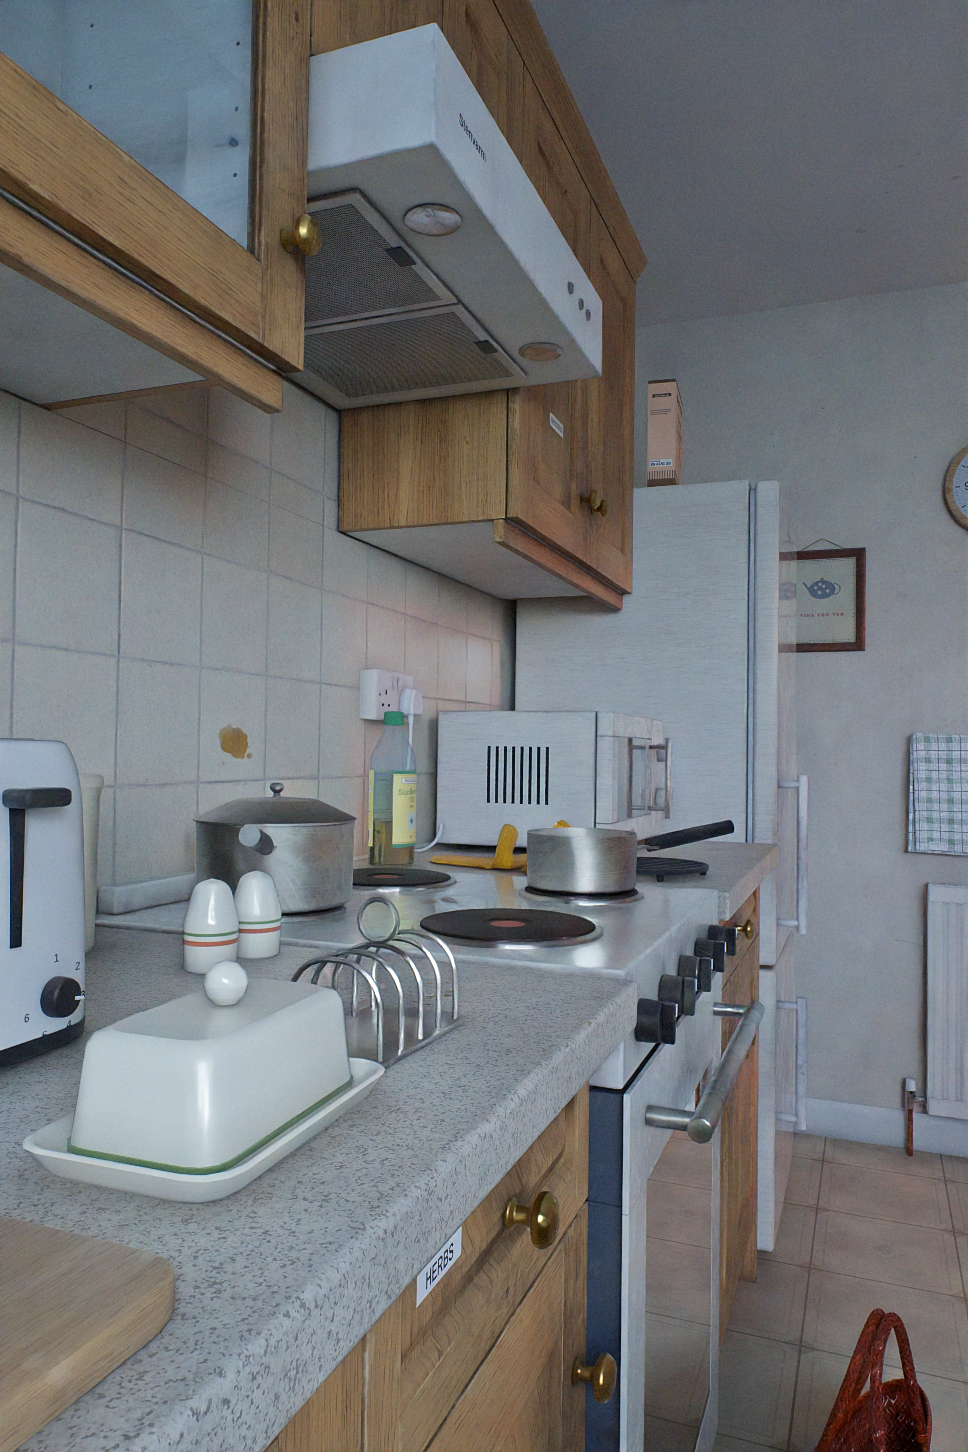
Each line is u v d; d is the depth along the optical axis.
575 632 2.293
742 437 3.008
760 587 2.144
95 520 1.109
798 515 2.942
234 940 0.829
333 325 1.272
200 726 1.284
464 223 1.031
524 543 1.590
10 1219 0.358
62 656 1.065
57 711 1.059
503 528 1.502
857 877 2.853
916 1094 2.780
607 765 1.734
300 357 0.926
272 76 0.881
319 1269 0.357
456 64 0.940
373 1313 0.385
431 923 1.000
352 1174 0.437
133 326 0.751
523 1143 0.550
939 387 2.812
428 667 1.942
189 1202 0.404
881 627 2.849
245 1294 0.340
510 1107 0.532
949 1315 1.946
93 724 1.108
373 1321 0.386
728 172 2.287
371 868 1.451
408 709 1.746
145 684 1.186
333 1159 0.452
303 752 1.517
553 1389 0.756
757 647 2.144
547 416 1.631
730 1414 1.645
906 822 2.810
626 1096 0.830
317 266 1.115
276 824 1.032
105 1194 0.414
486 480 1.513
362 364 1.397
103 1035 0.438
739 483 2.167
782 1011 2.275
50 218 0.666
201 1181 0.393
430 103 0.896
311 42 0.944
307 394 1.538
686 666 2.197
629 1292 0.830
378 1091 0.543
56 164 0.649
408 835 1.572
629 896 1.225
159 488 1.208
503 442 1.504
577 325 1.328
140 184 0.723
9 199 0.641
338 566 1.614
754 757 2.141
